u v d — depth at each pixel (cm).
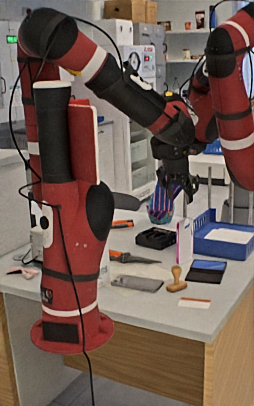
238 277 148.4
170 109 115.9
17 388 187.2
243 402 161.3
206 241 164.2
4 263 166.0
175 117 116.3
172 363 183.8
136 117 114.5
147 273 154.0
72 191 108.5
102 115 451.8
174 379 185.5
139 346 189.3
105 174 446.2
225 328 129.8
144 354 189.3
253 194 404.5
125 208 346.5
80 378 223.5
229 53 121.7
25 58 115.9
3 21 339.6
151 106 112.9
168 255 167.8
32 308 190.0
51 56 103.7
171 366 184.4
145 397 208.7
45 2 420.5
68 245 109.6
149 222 203.2
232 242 159.6
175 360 182.7
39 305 193.8
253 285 152.5
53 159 105.0
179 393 186.2
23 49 113.8
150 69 470.4
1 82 344.0
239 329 143.4
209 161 336.3
